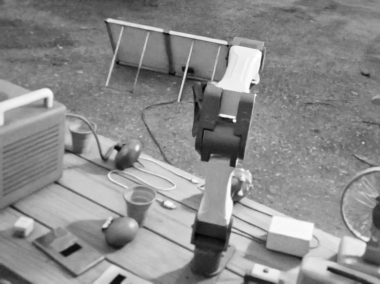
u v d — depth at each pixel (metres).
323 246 1.236
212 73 4.304
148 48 4.223
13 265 1.027
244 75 0.957
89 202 1.260
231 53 1.036
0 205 1.152
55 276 1.016
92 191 1.306
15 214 1.175
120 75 4.245
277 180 3.031
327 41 6.425
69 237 1.115
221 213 1.012
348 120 4.070
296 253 1.174
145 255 1.112
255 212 1.327
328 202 2.881
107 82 3.950
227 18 6.775
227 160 0.922
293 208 2.773
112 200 1.282
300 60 5.450
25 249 1.074
